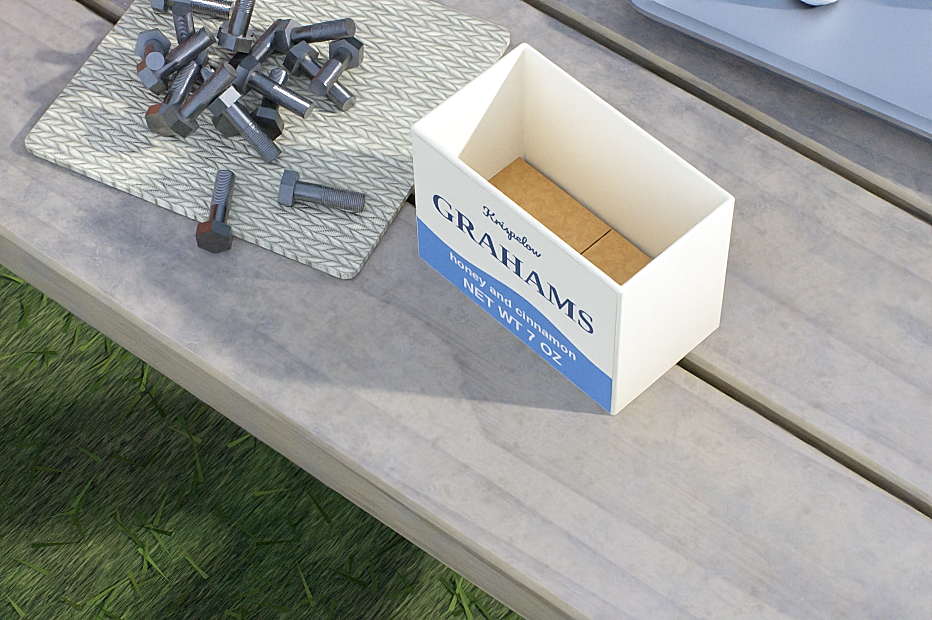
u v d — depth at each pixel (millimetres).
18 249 1146
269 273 1125
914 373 1082
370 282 1121
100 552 1896
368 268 1126
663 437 1064
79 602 1869
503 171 1132
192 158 1163
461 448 1063
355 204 1132
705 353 1092
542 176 1130
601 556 1028
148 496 1927
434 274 1123
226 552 1893
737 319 1103
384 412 1076
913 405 1072
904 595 1013
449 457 1060
